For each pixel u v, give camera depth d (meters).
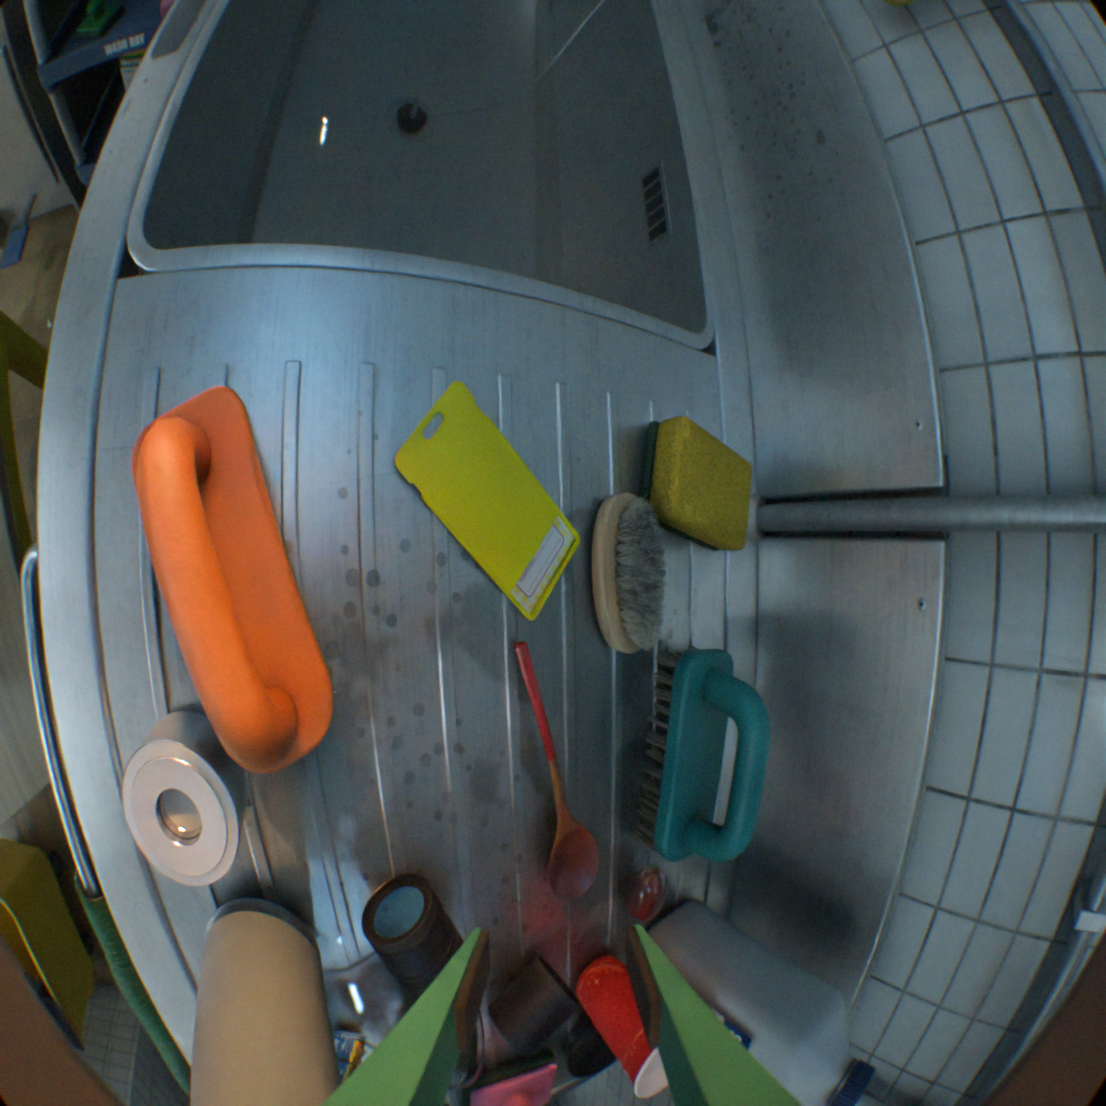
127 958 0.146
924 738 0.253
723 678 0.302
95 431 0.143
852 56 0.232
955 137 0.172
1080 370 0.123
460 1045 0.056
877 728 0.295
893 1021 0.224
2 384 0.136
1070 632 0.146
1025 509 0.171
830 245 0.305
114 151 0.117
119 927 0.128
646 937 0.081
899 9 0.158
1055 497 0.148
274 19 0.248
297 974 0.152
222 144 0.240
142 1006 0.138
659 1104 0.528
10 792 0.122
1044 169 0.100
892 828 0.269
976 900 0.186
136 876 0.144
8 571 0.142
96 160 0.373
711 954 0.303
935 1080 0.143
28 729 0.147
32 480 0.508
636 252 0.452
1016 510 0.178
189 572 0.107
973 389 0.220
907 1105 0.157
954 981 0.178
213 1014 0.100
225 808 0.152
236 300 0.186
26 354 0.175
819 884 0.329
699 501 0.309
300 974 0.154
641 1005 0.065
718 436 0.387
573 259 0.558
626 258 0.467
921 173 0.216
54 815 0.494
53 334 0.116
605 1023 0.263
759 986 0.255
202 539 0.113
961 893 0.203
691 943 0.321
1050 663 0.162
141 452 0.103
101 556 0.149
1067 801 0.125
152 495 0.100
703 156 0.386
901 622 0.279
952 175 0.189
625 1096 0.624
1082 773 0.116
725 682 0.299
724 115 0.378
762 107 0.331
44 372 0.217
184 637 0.107
